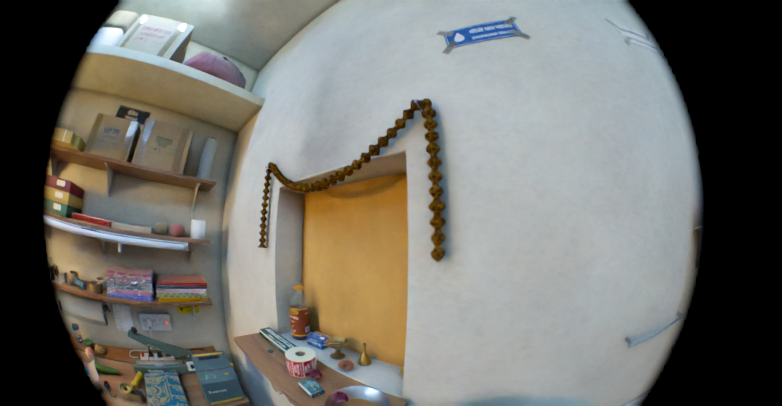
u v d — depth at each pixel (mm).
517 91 280
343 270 618
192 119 930
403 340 470
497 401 215
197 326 854
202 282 813
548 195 245
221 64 770
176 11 386
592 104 184
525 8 239
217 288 1047
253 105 975
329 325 624
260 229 742
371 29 548
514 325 244
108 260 399
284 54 1039
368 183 606
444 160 358
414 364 327
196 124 961
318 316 659
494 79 307
